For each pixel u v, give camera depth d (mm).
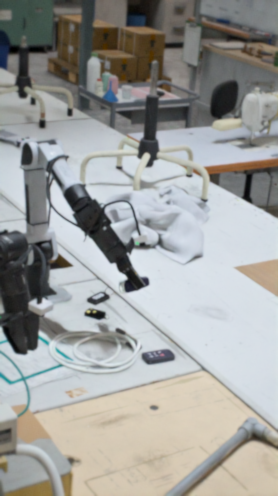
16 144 3696
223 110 4920
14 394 1904
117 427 1814
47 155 2128
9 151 3640
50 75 8827
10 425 1351
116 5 10169
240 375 2068
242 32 8809
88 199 2063
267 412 1927
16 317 1704
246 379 2053
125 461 1709
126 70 8122
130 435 1791
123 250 2069
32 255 2267
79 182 2084
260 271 2646
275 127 4337
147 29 8347
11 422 1350
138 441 1773
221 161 3718
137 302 2395
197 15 6542
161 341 2173
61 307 2309
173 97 4919
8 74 5074
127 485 1640
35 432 1601
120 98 4805
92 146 3795
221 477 1683
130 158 3666
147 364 2062
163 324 2284
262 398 1980
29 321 1735
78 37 8514
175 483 1656
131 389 1958
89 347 2120
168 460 1721
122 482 1648
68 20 8652
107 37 8333
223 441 1794
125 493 1618
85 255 2674
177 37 10765
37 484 1491
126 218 2763
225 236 2904
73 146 3775
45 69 9092
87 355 2083
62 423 1814
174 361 2085
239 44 6658
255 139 4095
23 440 1576
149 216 2743
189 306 2394
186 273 2600
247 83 3902
